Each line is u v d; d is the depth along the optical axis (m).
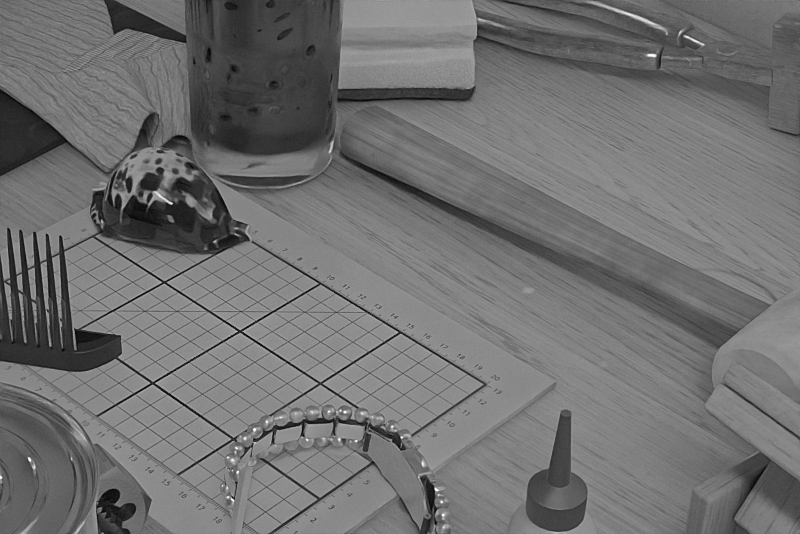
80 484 0.591
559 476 0.623
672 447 0.789
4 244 0.886
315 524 0.740
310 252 0.885
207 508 0.746
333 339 0.833
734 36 1.070
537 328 0.850
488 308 0.860
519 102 1.005
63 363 0.806
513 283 0.876
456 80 0.995
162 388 0.803
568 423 0.612
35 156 0.944
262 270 0.872
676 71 1.036
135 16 1.055
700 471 0.778
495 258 0.891
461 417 0.794
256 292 0.858
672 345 0.844
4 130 0.956
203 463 0.766
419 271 0.881
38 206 0.912
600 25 1.075
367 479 0.762
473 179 0.896
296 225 0.907
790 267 0.894
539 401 0.809
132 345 0.825
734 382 0.676
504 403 0.803
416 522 0.740
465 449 0.781
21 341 0.804
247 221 0.903
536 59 1.042
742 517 0.702
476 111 0.996
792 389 0.759
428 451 0.777
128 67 0.983
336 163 0.952
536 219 0.873
